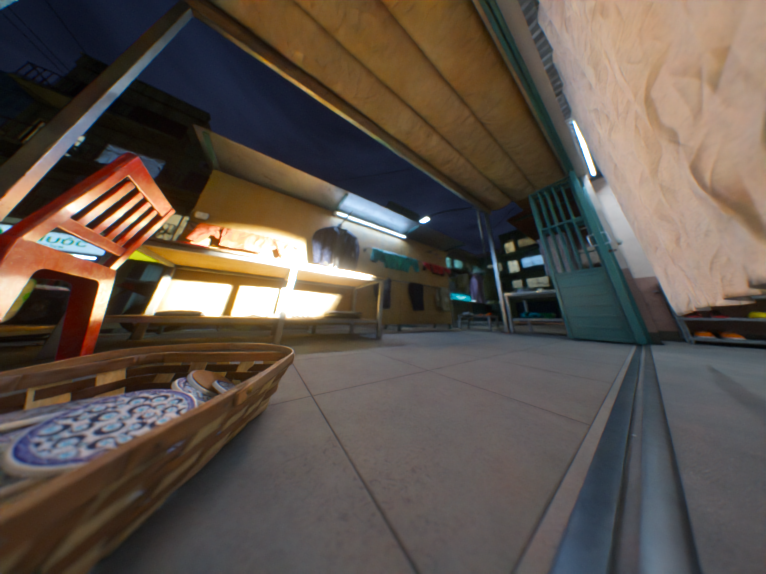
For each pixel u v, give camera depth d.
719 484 0.208
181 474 0.171
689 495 0.194
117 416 0.170
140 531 0.151
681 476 0.218
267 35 1.235
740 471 0.227
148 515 0.158
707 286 0.415
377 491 0.191
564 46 0.805
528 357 0.897
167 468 0.149
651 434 0.294
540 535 0.155
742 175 0.172
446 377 0.565
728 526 0.165
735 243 0.189
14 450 0.129
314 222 2.144
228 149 1.517
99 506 0.108
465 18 1.155
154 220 0.667
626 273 1.753
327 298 2.003
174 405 0.197
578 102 0.964
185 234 1.461
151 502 0.148
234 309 1.519
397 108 1.655
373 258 2.342
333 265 2.059
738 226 0.182
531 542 0.150
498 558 0.139
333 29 1.211
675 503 0.182
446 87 1.513
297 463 0.224
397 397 0.416
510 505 0.179
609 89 0.445
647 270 2.088
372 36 1.221
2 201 0.619
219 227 1.506
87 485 0.097
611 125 0.619
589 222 1.826
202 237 1.420
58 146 0.719
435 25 1.174
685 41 0.199
